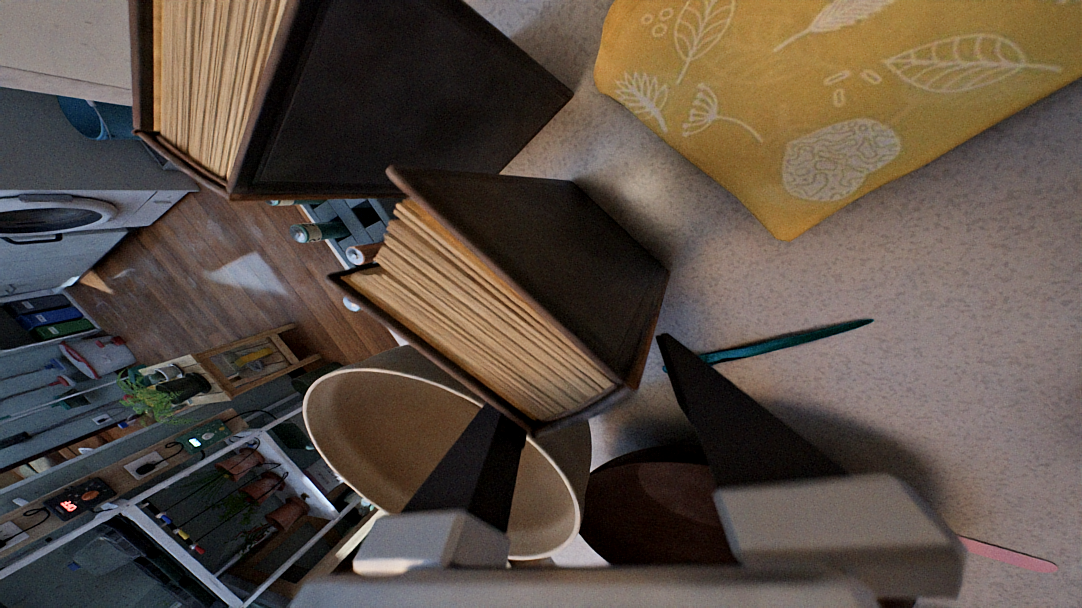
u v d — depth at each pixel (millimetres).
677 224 178
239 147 86
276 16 72
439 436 260
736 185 146
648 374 225
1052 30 99
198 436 1363
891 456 192
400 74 94
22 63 140
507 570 58
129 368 2896
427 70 98
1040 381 154
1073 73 101
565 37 159
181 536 1199
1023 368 154
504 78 123
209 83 86
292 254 1609
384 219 212
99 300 2690
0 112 1216
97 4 127
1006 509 183
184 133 98
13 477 5254
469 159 161
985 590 209
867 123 120
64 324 2808
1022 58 103
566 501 189
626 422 249
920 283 153
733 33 122
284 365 1810
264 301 1871
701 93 133
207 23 78
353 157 112
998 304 147
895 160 123
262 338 1713
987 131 126
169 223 1858
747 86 127
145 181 1478
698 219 173
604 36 138
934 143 118
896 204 144
